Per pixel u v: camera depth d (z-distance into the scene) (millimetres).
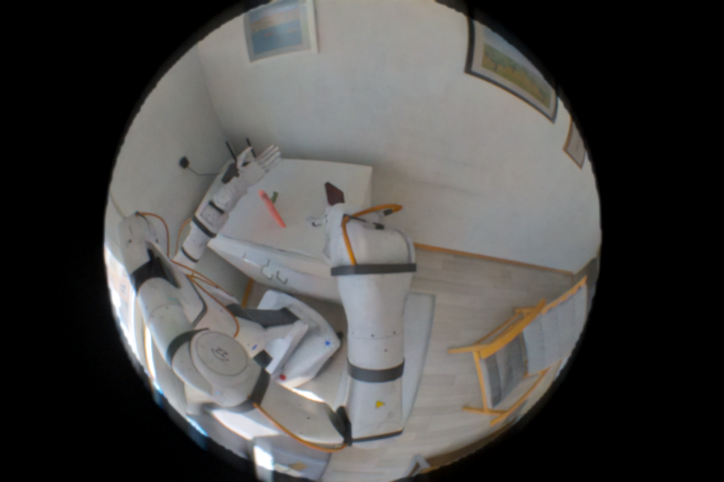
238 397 168
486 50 324
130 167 354
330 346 1057
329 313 1505
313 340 1074
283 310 993
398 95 669
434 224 1393
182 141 665
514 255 1467
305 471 477
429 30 360
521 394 898
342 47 511
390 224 1524
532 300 1394
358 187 827
